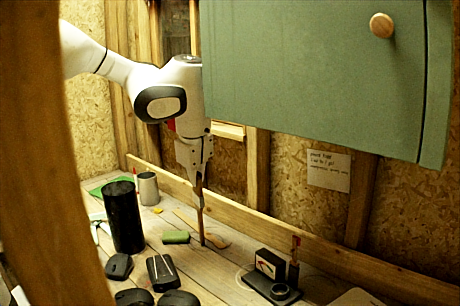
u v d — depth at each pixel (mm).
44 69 148
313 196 852
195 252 887
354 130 415
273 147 917
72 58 516
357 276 696
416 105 339
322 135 456
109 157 1488
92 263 190
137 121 1488
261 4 471
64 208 172
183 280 769
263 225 902
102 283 198
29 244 157
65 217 173
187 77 648
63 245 174
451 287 509
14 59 134
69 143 168
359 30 369
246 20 502
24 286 155
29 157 151
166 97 635
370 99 385
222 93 589
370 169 653
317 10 405
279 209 957
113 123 1460
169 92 636
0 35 125
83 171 1402
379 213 709
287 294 667
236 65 546
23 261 154
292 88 474
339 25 388
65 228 174
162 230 1003
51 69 151
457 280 560
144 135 1332
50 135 158
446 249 580
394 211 677
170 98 640
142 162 1367
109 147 1479
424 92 328
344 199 779
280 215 960
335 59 408
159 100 633
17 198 149
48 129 157
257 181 912
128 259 802
